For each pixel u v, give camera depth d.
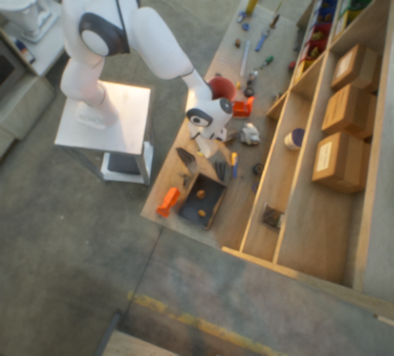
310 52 1.168
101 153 1.994
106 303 1.688
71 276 1.697
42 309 1.610
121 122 1.120
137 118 1.141
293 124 1.028
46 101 1.978
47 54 1.843
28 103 1.795
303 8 3.003
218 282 1.866
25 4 1.543
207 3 2.723
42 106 1.957
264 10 1.574
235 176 1.137
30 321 1.579
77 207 1.837
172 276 1.818
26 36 1.823
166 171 1.129
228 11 2.747
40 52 1.837
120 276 1.754
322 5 1.276
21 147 1.891
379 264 0.347
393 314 0.281
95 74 0.787
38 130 1.954
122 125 1.117
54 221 1.780
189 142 1.195
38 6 1.954
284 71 1.450
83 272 1.718
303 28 1.589
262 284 1.923
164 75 0.616
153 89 2.265
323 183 0.647
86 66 0.754
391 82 0.465
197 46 2.514
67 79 0.726
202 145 0.961
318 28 1.171
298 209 0.632
